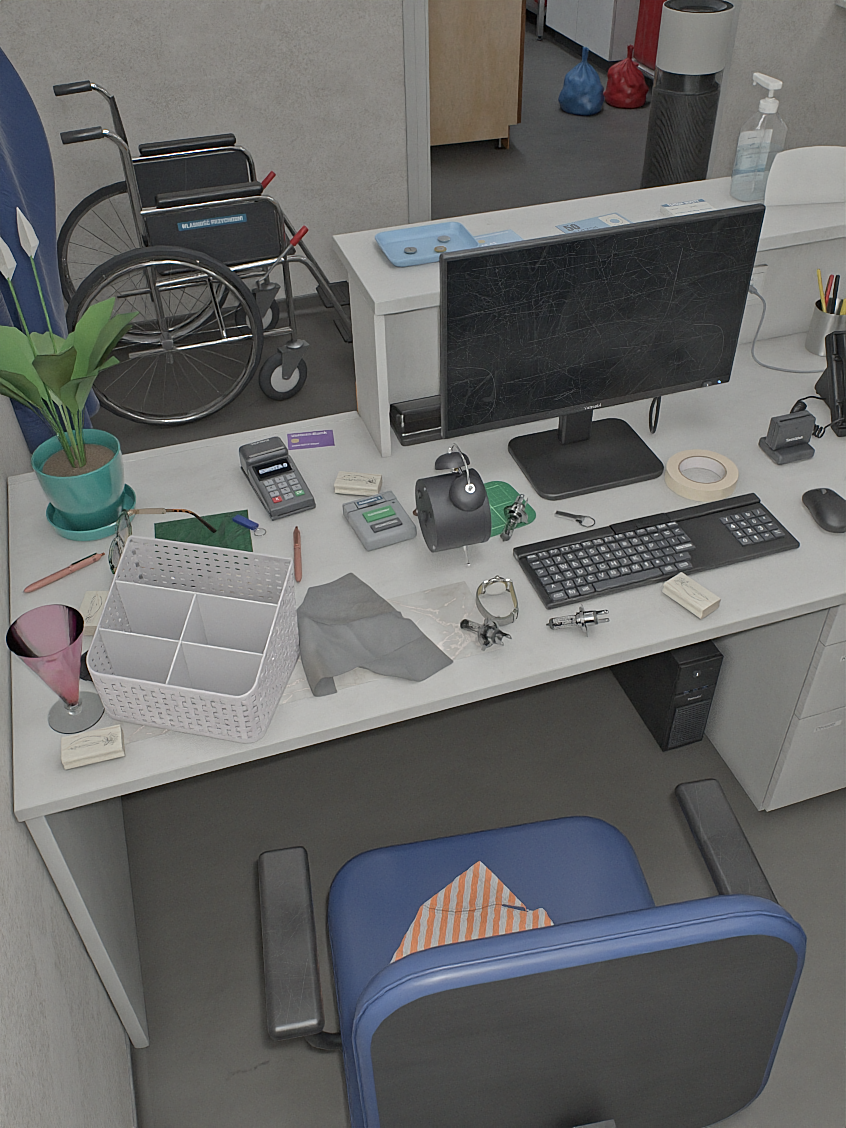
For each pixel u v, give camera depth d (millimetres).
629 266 1556
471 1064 936
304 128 3405
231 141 3214
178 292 3626
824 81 3913
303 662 1396
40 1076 1109
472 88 4898
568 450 1796
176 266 2976
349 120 3436
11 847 1216
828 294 2034
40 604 1536
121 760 1308
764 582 1544
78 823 1550
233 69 3220
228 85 3246
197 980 1845
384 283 1653
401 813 2112
